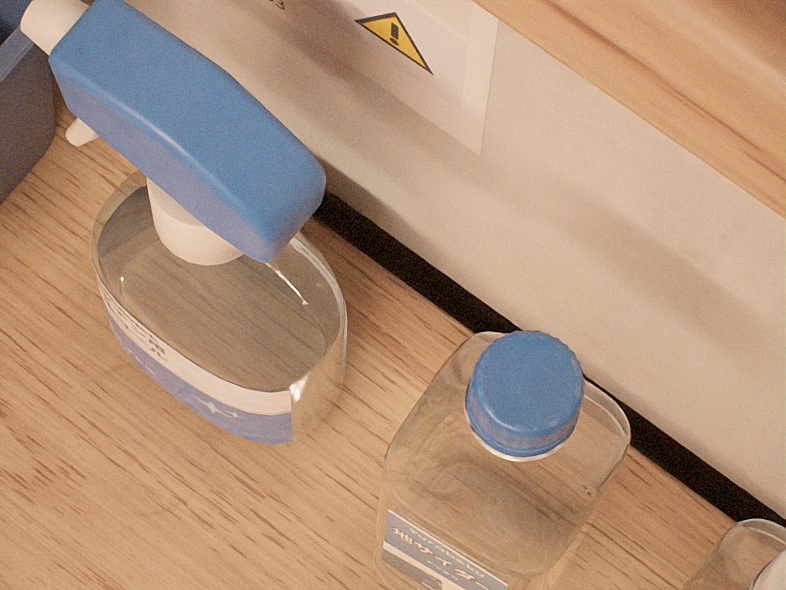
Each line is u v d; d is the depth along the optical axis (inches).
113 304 30.57
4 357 32.85
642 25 5.37
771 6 5.22
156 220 27.27
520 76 25.88
